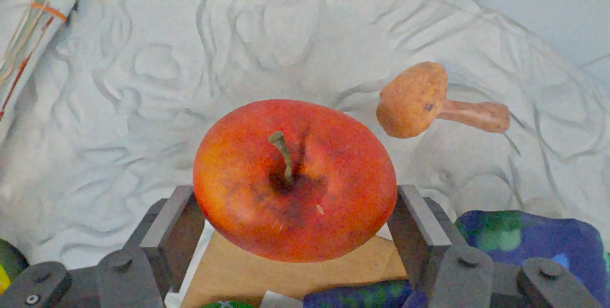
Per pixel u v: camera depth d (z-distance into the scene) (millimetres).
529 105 155
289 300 140
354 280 141
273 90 153
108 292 69
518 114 154
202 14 155
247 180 94
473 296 69
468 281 74
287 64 154
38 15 136
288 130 95
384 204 98
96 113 150
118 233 145
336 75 154
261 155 95
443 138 152
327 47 155
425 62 132
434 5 158
